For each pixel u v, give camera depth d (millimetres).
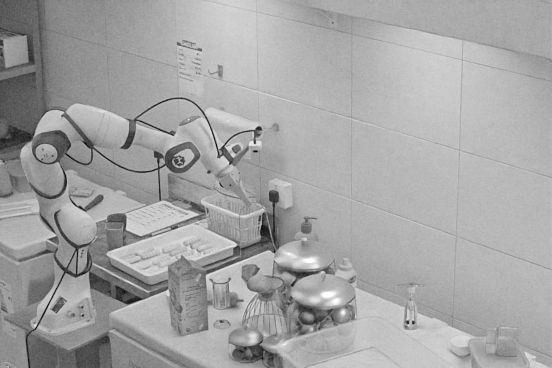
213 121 4495
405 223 4060
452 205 3890
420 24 2893
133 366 3925
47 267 4701
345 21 4039
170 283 3806
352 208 4227
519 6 2679
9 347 4822
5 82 5740
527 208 3671
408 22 2918
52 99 5468
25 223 4804
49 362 4812
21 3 5473
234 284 4140
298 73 4262
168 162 3756
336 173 4244
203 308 3804
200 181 4816
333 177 4260
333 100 4169
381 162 4074
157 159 4888
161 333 3820
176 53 4735
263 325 3779
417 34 3825
